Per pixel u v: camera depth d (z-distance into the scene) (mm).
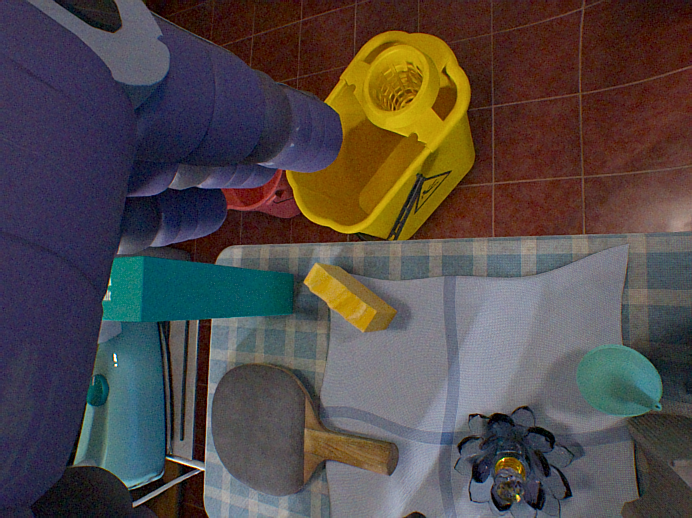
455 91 965
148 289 297
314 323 467
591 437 340
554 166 1173
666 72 1085
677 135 1059
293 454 443
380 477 417
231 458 489
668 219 1046
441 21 1361
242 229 1649
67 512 62
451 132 946
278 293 453
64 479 65
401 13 1428
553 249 368
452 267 405
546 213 1172
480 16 1305
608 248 349
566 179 1156
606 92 1131
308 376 464
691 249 326
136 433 514
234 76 50
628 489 328
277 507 467
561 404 353
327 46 1551
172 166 67
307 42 1594
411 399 411
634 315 336
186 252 1746
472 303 393
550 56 1202
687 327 323
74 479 66
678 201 1042
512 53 1251
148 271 298
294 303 481
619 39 1134
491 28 1288
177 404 560
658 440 292
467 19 1323
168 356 575
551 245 369
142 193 68
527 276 375
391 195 927
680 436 291
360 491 425
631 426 319
